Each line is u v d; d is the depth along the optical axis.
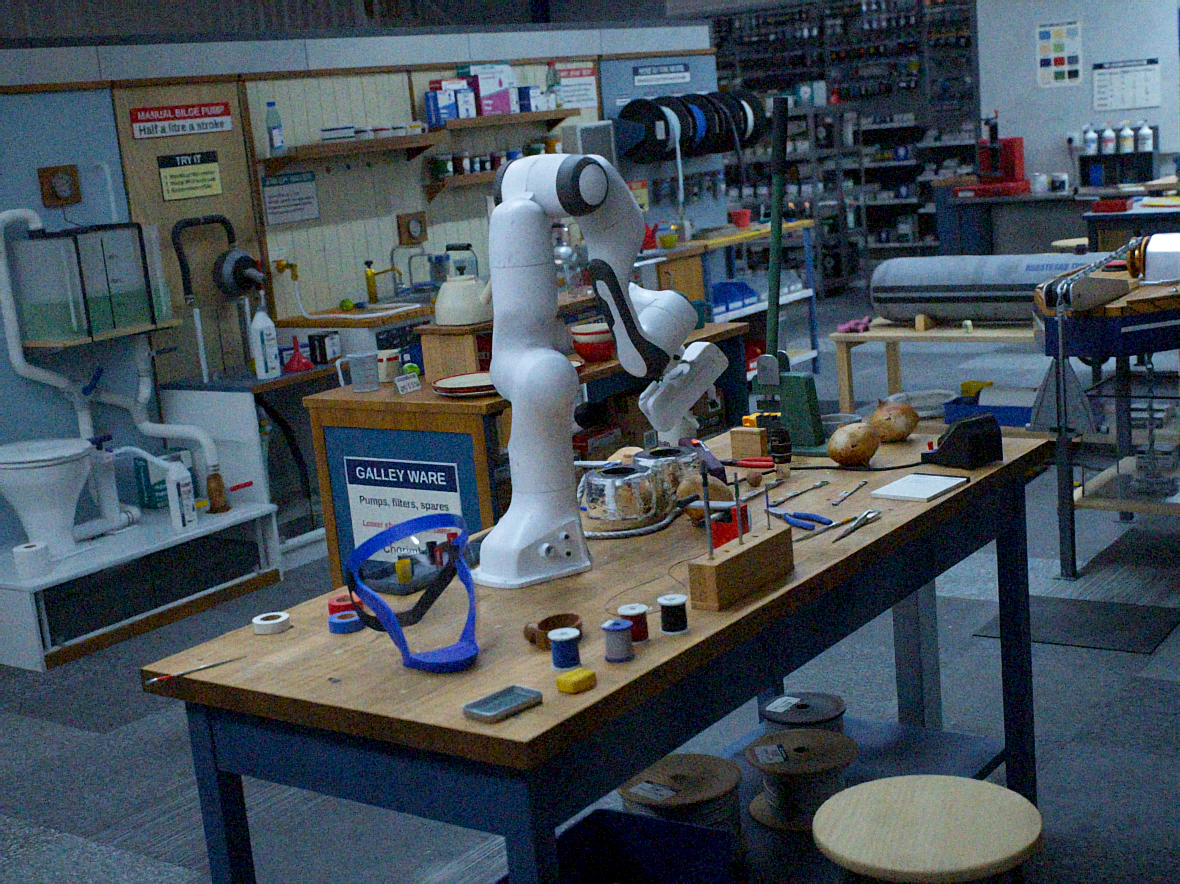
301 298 7.123
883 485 3.226
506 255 2.736
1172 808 3.695
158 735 4.769
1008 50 10.950
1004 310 7.132
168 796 4.313
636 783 3.246
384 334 6.740
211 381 6.445
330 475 4.889
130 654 5.564
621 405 5.224
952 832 2.302
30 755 4.708
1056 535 5.918
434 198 7.777
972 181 11.821
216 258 6.733
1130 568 5.454
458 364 4.841
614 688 2.245
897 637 3.861
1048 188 10.647
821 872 3.123
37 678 5.402
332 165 7.232
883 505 3.074
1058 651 4.749
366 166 7.402
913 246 15.363
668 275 8.372
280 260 6.940
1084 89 10.714
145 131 6.411
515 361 2.767
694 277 8.568
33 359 6.062
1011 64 10.959
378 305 7.059
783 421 3.600
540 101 8.121
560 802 2.229
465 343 4.807
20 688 5.316
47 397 6.118
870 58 15.654
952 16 14.928
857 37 15.619
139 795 4.339
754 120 9.533
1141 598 5.143
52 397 6.136
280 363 6.703
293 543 6.456
